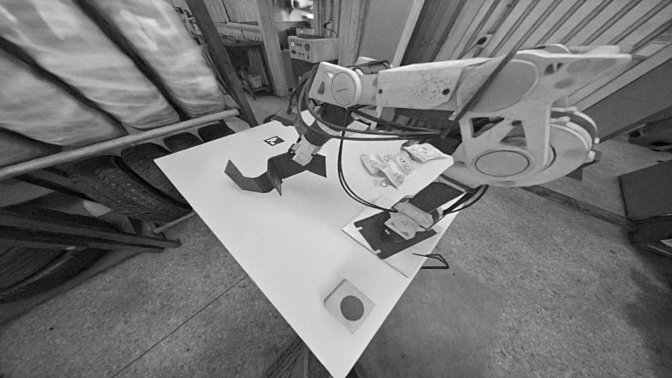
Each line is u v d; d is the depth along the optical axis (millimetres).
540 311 949
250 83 2853
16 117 418
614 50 90
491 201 1496
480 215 1389
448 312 934
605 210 1459
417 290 1003
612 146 2202
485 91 112
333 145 690
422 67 136
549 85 94
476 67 115
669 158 1925
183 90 595
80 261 852
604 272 1105
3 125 420
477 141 136
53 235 662
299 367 550
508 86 104
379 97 177
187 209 1052
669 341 876
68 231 647
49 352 786
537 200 1520
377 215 435
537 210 1442
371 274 359
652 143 2286
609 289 1036
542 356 824
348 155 646
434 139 1429
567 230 1315
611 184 1696
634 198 1486
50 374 740
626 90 990
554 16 902
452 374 774
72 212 1299
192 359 783
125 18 431
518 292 1011
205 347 812
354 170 587
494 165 138
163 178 827
